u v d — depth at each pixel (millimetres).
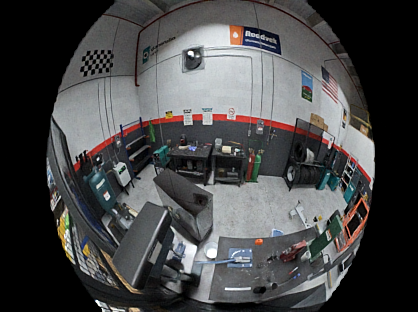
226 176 2877
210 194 1419
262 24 1000
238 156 2340
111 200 1492
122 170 2109
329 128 1546
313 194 1976
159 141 3385
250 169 2769
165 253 392
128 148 2449
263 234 1553
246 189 2670
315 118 1461
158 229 346
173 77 2302
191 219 1218
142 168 3523
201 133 2953
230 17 1122
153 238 305
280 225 1606
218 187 2794
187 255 698
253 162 2661
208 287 878
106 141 1687
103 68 765
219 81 2197
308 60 967
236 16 1061
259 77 1901
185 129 2992
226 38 1551
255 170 2753
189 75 2233
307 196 2007
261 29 1115
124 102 2124
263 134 2558
